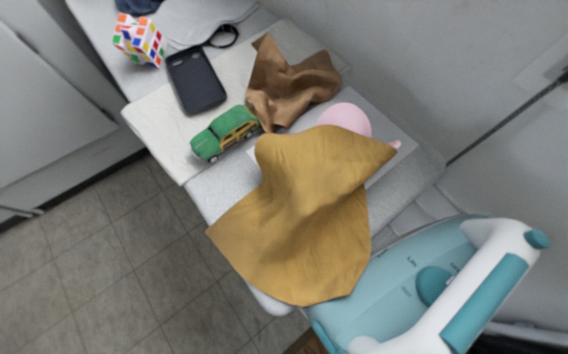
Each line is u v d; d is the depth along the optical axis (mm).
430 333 158
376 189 334
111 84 927
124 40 382
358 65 478
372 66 451
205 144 322
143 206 1234
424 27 337
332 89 392
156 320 1021
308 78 377
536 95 262
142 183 1289
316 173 266
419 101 412
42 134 874
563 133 281
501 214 410
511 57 279
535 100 265
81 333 998
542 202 345
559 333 419
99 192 1264
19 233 1170
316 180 263
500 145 346
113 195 1258
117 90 961
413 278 232
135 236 1169
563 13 229
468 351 667
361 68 476
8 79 701
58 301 1047
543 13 239
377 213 319
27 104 776
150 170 1322
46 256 1126
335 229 307
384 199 328
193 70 416
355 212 318
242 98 399
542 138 300
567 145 284
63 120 883
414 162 353
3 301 1045
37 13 658
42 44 712
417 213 604
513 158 342
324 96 384
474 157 390
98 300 1050
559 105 266
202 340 992
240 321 1022
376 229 311
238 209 318
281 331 1008
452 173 444
